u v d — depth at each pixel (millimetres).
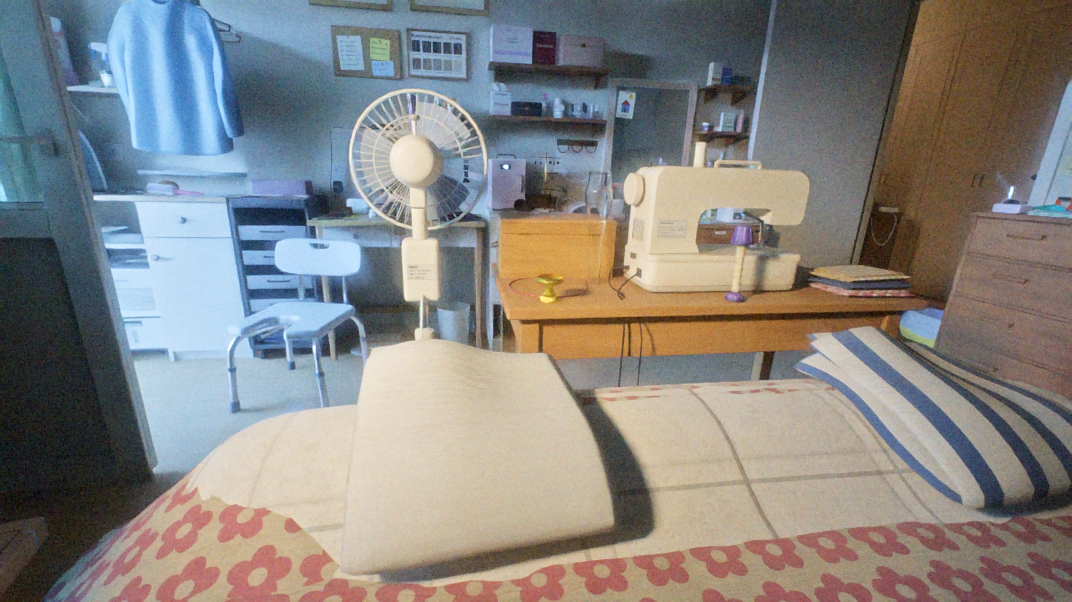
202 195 2152
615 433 626
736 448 623
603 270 1170
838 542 532
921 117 4059
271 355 2427
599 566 491
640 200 1045
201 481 554
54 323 1284
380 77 2370
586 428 562
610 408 672
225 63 2036
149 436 1451
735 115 2729
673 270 1013
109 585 470
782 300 1006
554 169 2656
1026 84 3307
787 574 488
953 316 1953
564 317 908
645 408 675
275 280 2240
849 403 721
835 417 686
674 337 1000
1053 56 3155
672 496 568
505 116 2392
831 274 1076
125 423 1361
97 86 2093
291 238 2195
